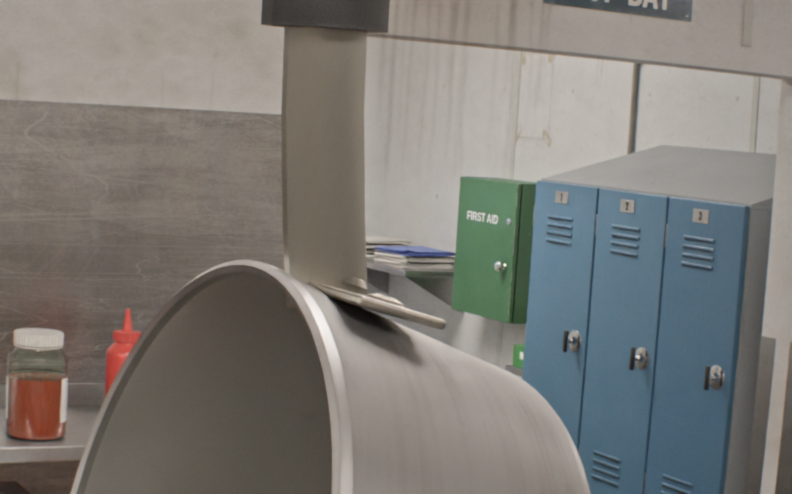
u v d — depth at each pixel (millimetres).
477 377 382
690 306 3942
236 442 454
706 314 3888
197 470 453
